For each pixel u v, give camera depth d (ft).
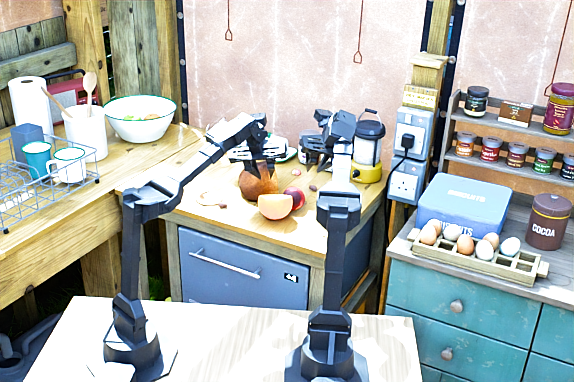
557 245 5.737
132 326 4.856
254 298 6.263
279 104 7.618
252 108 7.825
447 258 5.476
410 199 6.580
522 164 6.116
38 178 6.466
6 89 7.673
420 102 6.259
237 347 5.350
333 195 4.798
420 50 6.547
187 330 5.516
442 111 6.708
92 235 6.417
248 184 6.318
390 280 5.857
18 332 8.551
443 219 5.811
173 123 8.316
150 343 4.990
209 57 7.801
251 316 5.711
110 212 6.576
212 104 8.086
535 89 6.189
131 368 4.849
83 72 8.008
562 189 6.482
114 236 6.973
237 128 5.031
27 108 7.047
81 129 6.798
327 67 7.120
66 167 6.337
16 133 6.590
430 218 5.864
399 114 6.271
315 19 6.944
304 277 5.845
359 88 7.050
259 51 7.437
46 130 7.271
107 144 7.452
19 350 7.251
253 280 6.165
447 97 6.625
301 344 5.410
